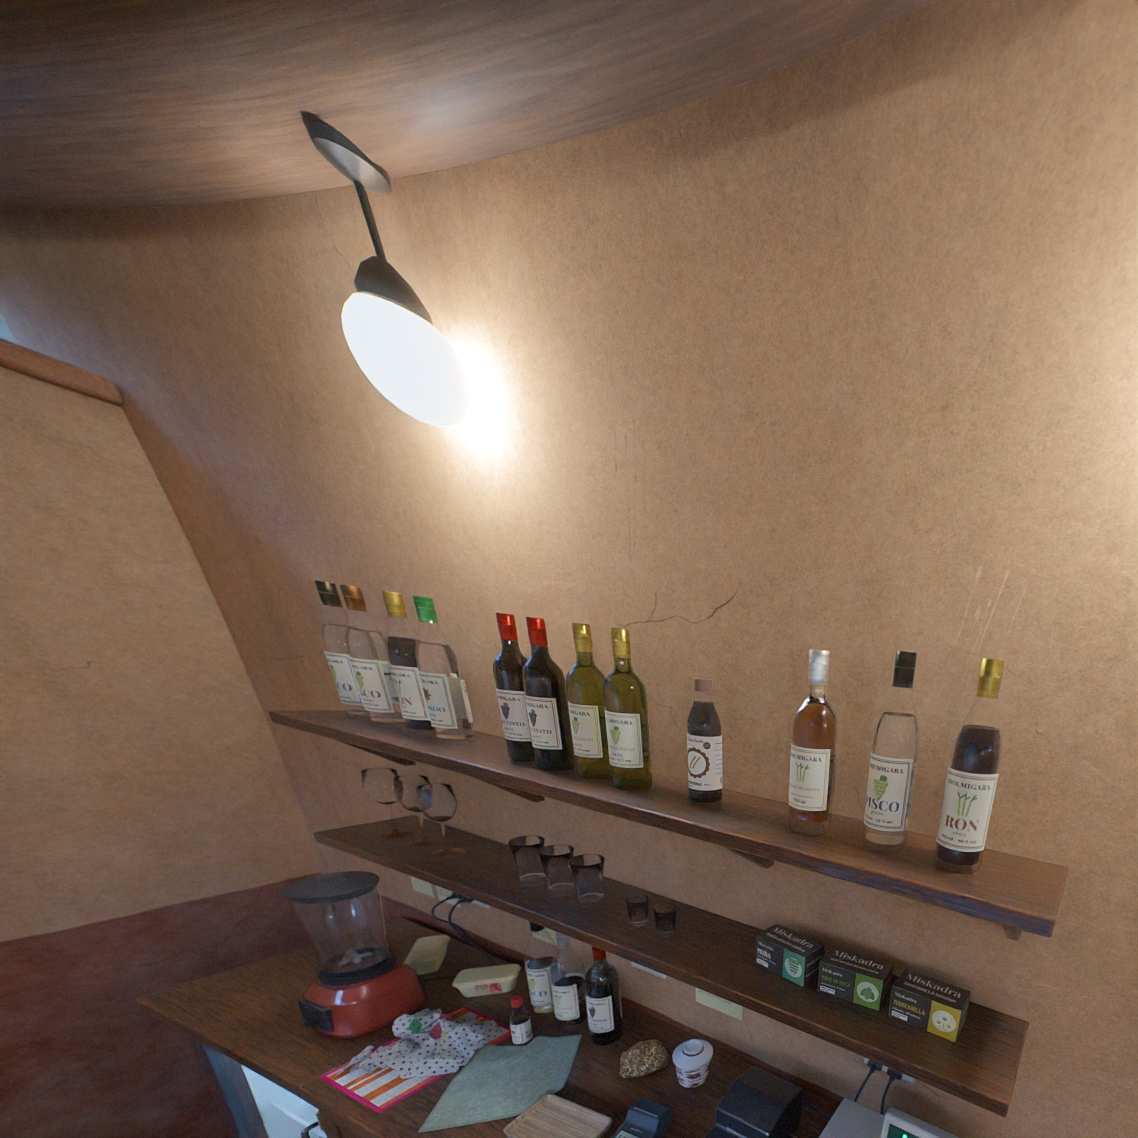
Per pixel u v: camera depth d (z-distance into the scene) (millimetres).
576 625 1009
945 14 671
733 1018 1347
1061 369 695
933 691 878
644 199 859
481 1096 1207
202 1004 1444
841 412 817
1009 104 663
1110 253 654
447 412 1038
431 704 1219
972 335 725
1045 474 730
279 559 1547
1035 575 767
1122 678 758
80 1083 1783
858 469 829
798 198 771
